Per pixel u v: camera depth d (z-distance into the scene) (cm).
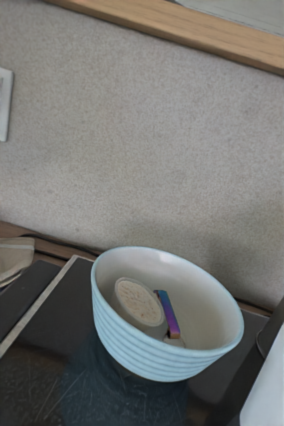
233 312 22.3
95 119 40.2
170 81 37.3
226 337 20.3
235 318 21.4
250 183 40.7
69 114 40.4
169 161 41.0
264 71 35.5
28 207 46.6
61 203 45.6
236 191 41.4
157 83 37.6
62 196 45.1
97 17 35.4
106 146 41.4
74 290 28.9
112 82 38.2
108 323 17.8
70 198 45.1
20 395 16.8
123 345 17.4
